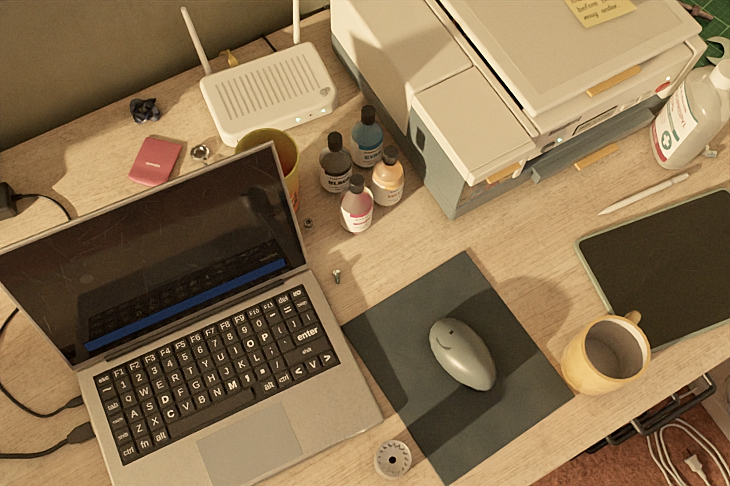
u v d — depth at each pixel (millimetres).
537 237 947
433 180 931
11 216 942
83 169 980
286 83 997
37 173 976
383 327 892
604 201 969
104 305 796
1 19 834
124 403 837
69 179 973
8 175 975
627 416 854
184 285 829
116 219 723
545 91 840
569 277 925
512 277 924
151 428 826
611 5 889
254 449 819
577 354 805
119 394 842
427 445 835
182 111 1019
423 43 884
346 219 905
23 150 990
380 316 897
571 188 976
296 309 887
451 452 833
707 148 982
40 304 756
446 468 825
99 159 986
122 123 1010
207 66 997
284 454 817
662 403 1597
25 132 1012
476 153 822
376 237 944
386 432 844
